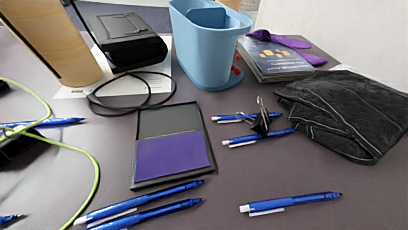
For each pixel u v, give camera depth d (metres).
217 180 0.205
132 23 0.378
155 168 0.198
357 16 0.446
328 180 0.217
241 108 0.302
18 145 0.205
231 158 0.228
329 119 0.256
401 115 0.215
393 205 0.204
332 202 0.199
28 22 0.223
